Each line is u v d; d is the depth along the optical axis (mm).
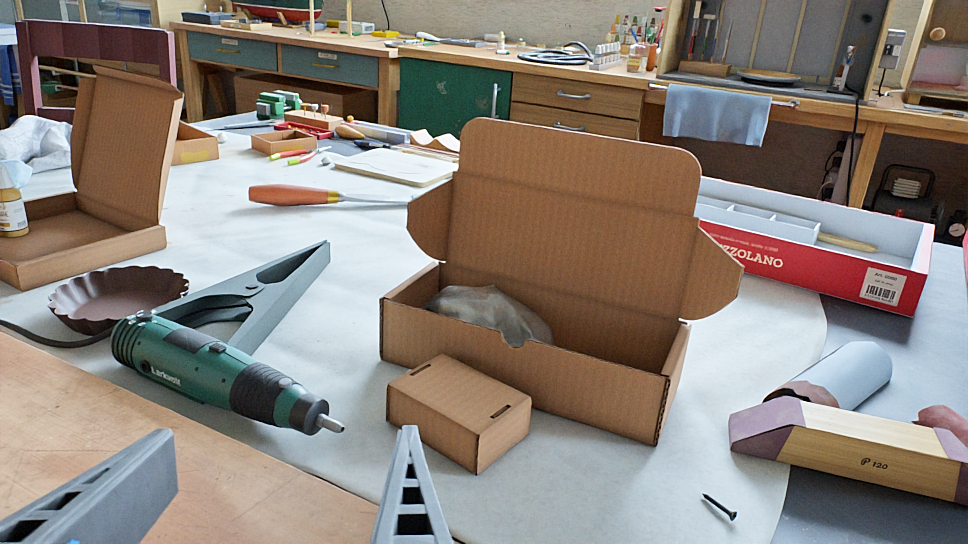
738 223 1011
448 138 1343
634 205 588
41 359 555
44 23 1717
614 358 633
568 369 542
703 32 2287
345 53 2646
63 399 509
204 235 870
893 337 737
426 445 517
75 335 629
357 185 1104
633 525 456
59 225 861
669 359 534
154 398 550
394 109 2669
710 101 2004
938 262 960
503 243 649
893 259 952
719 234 876
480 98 2422
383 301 599
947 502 499
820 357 686
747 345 697
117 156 859
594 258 615
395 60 2598
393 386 523
